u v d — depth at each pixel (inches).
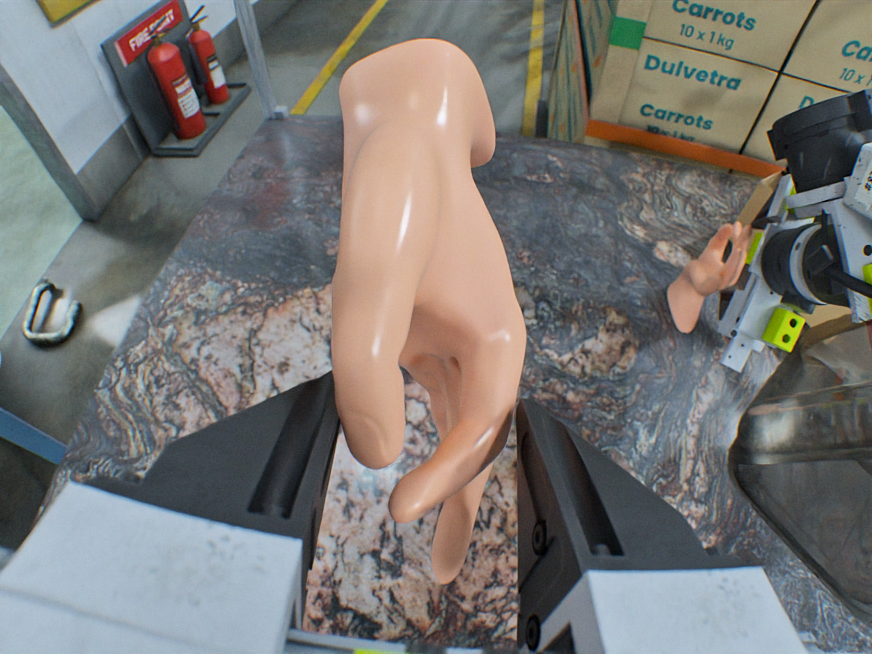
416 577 15.10
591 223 24.50
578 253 23.28
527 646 3.40
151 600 2.07
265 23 108.65
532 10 115.86
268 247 23.63
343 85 5.48
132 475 2.89
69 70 56.52
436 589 14.87
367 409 3.84
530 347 20.25
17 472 45.70
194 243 23.93
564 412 18.53
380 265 3.82
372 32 106.38
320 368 19.71
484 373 5.19
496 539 15.82
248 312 21.35
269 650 2.04
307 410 4.26
